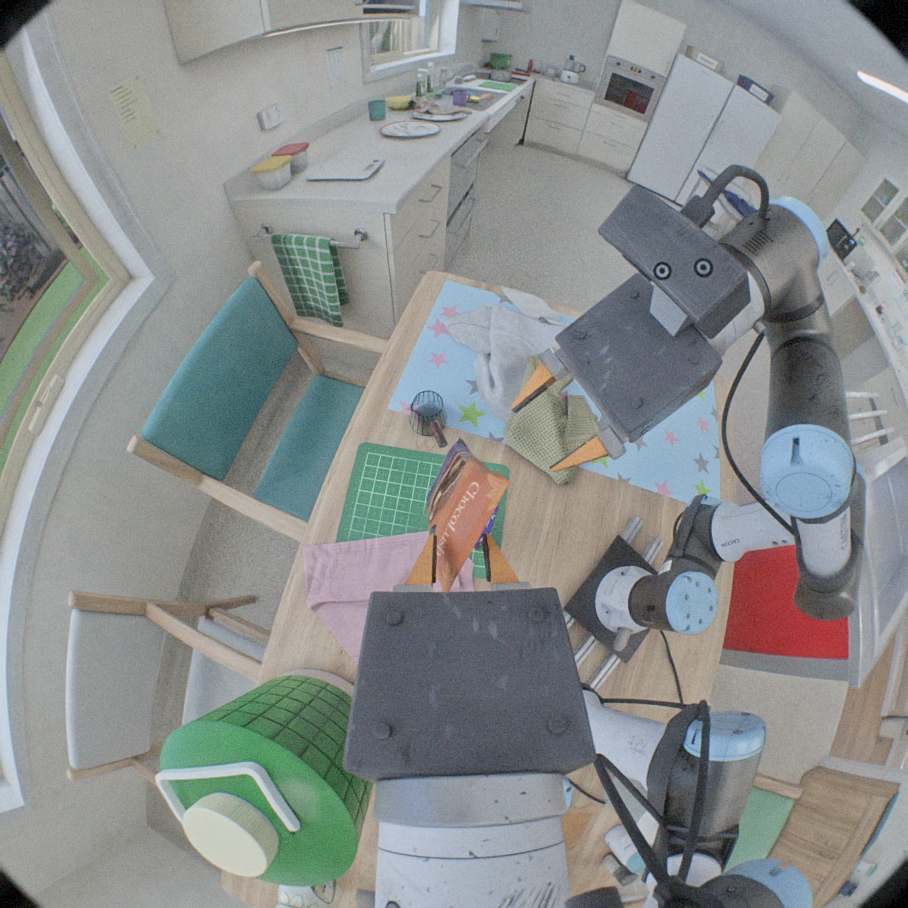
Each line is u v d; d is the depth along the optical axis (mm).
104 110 206
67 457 518
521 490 643
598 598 543
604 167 2733
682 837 116
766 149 1520
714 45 921
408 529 604
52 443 463
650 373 176
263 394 841
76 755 252
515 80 1770
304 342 953
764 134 1336
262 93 589
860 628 406
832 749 819
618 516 635
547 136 2566
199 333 921
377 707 94
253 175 785
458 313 783
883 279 1080
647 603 422
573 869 350
